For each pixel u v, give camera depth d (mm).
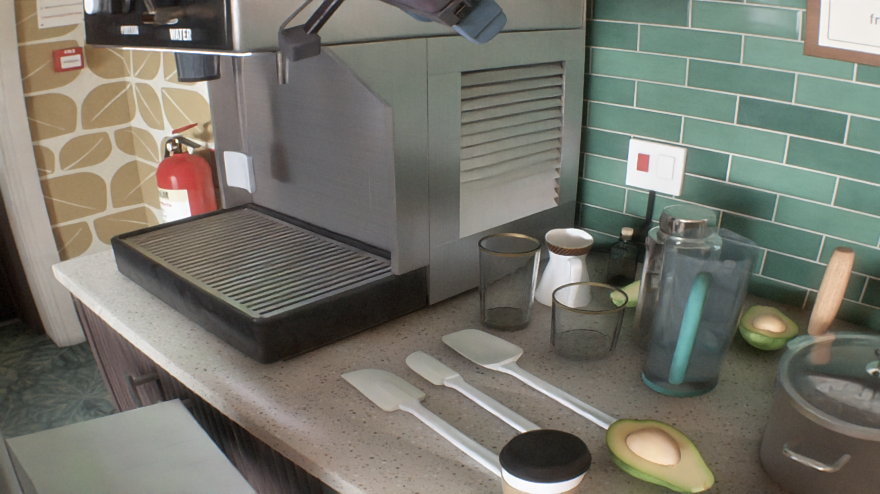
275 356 777
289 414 703
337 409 714
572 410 706
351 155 930
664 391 722
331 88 910
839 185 815
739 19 827
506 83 891
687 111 933
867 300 831
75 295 1024
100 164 2222
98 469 668
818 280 876
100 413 1935
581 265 884
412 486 592
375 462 627
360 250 961
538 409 710
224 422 819
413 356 804
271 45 640
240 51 624
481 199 924
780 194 879
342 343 851
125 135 2249
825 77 777
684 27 886
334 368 794
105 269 1061
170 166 1782
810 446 511
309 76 933
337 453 640
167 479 662
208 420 866
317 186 1007
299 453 642
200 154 1958
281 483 777
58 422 1869
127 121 2236
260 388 750
